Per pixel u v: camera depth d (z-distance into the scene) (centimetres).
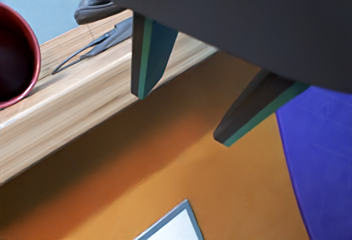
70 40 59.7
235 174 23.5
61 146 13.1
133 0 6.2
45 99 12.5
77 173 17.0
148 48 8.9
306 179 28.1
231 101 21.6
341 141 28.8
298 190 27.9
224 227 24.2
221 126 10.3
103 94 13.5
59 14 59.3
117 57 14.9
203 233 23.1
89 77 13.1
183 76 19.1
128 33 34.1
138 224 19.9
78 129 13.3
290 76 5.3
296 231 29.1
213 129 21.3
